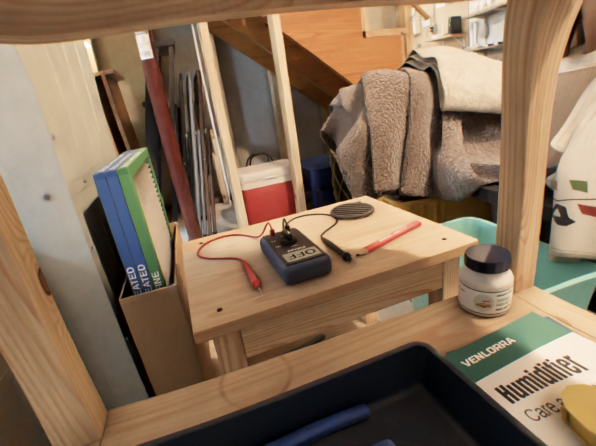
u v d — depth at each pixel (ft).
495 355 1.103
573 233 2.171
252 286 1.594
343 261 1.727
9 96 1.615
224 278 1.753
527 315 1.251
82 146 2.265
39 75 1.747
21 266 0.866
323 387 0.955
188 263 1.998
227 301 1.542
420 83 3.282
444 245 1.725
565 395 0.880
